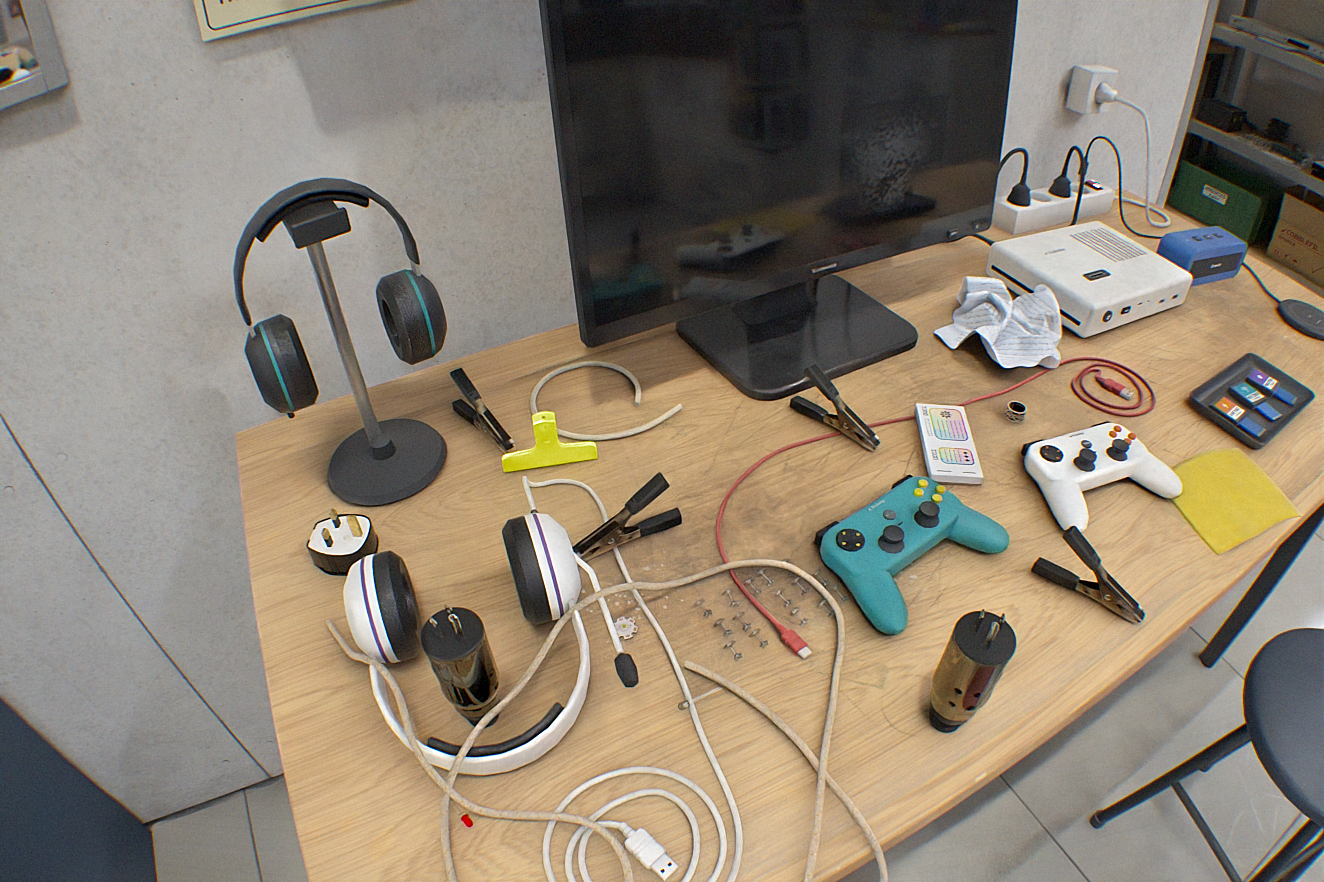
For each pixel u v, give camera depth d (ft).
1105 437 2.208
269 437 2.491
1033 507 2.133
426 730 1.679
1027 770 3.948
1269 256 7.904
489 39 2.279
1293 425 2.382
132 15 1.714
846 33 2.065
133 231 2.090
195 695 3.355
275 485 2.309
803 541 2.074
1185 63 3.901
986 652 1.397
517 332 3.045
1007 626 1.439
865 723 1.660
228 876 3.585
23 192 1.830
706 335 2.760
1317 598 4.620
